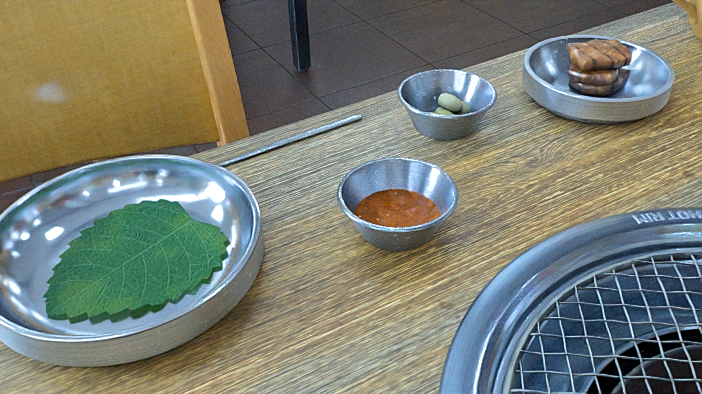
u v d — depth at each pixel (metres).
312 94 2.014
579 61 0.509
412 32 2.336
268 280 0.382
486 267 0.386
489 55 2.183
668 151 0.471
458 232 0.410
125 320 0.355
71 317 0.354
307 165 0.470
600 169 0.457
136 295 0.366
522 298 0.368
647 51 0.539
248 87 2.059
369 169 0.422
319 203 0.436
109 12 0.538
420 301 0.366
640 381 0.372
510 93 0.541
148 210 0.423
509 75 0.565
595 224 0.407
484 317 0.351
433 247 0.400
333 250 0.401
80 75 0.547
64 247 0.402
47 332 0.347
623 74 0.529
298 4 1.986
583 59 0.506
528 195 0.437
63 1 0.526
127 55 0.553
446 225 0.416
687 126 0.496
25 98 0.538
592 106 0.484
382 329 0.352
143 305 0.359
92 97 0.555
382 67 2.137
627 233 0.403
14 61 0.527
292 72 2.128
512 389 0.329
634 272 0.399
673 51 0.591
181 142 0.589
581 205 0.427
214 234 0.404
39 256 0.396
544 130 0.497
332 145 0.489
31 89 0.538
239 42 2.312
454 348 0.337
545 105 0.507
